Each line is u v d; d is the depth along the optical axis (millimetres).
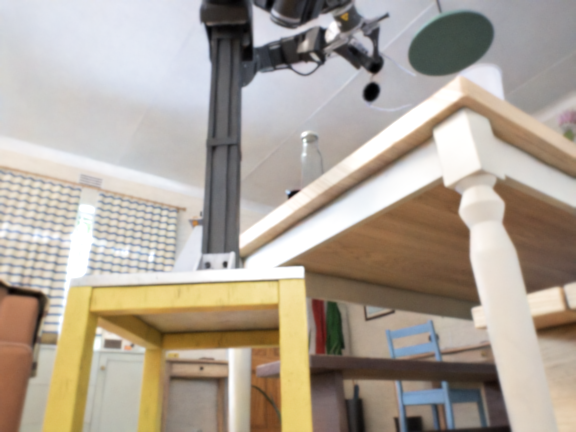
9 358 1666
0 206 3516
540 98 3516
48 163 3973
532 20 2810
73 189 3916
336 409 1187
